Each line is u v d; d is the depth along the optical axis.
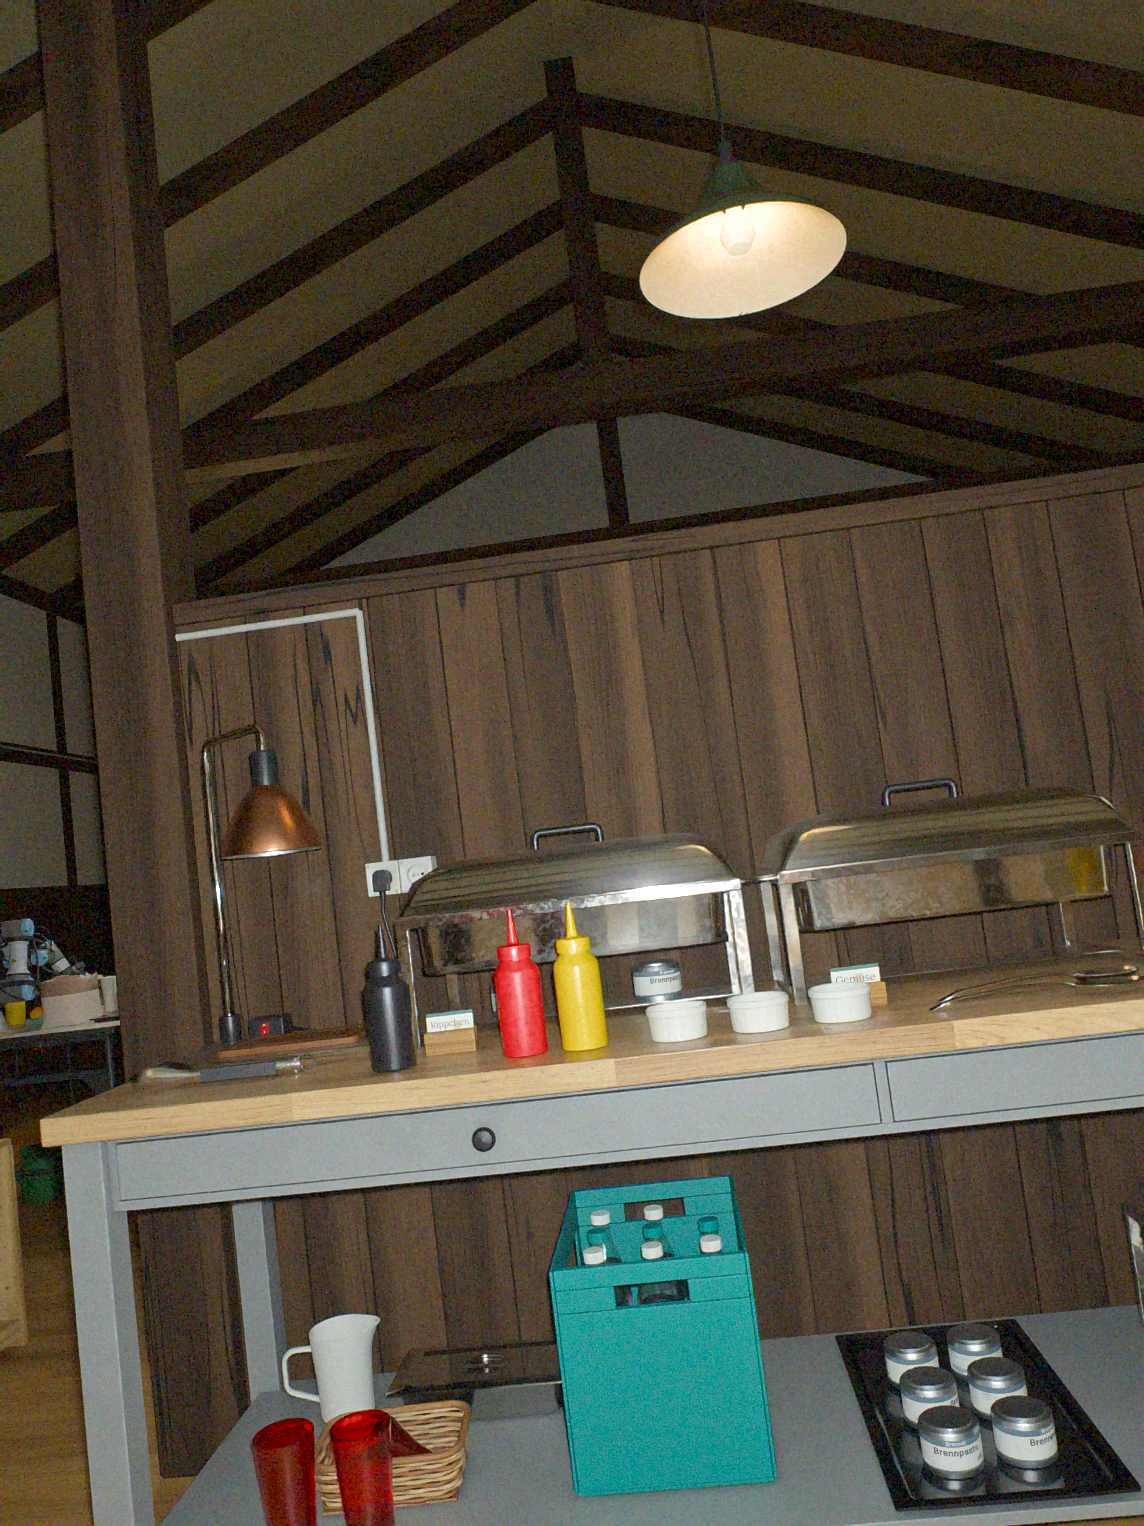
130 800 2.281
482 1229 2.188
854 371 5.624
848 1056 1.458
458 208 6.734
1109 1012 1.434
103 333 2.371
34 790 7.770
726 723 2.227
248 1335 2.073
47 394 6.279
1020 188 5.950
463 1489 1.649
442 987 2.234
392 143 5.925
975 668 2.192
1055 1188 2.101
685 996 1.914
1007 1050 1.477
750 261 1.921
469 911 1.800
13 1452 2.352
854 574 2.241
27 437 6.343
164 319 2.507
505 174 6.675
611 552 2.265
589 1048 1.570
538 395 5.679
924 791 2.182
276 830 1.925
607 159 6.778
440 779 2.269
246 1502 1.684
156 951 2.251
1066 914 2.056
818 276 1.897
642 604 2.262
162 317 2.497
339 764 2.291
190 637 2.321
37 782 7.821
